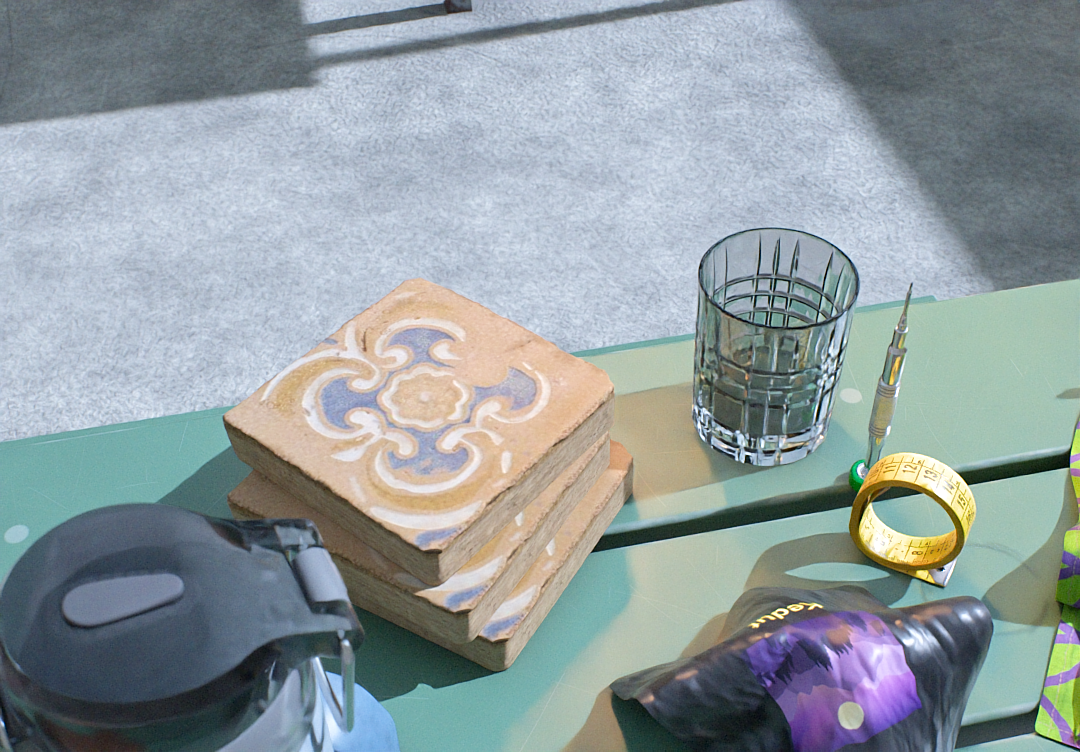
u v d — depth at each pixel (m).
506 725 0.606
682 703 0.554
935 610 0.563
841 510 0.695
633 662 0.629
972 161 2.173
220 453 0.733
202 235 2.069
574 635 0.641
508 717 0.609
